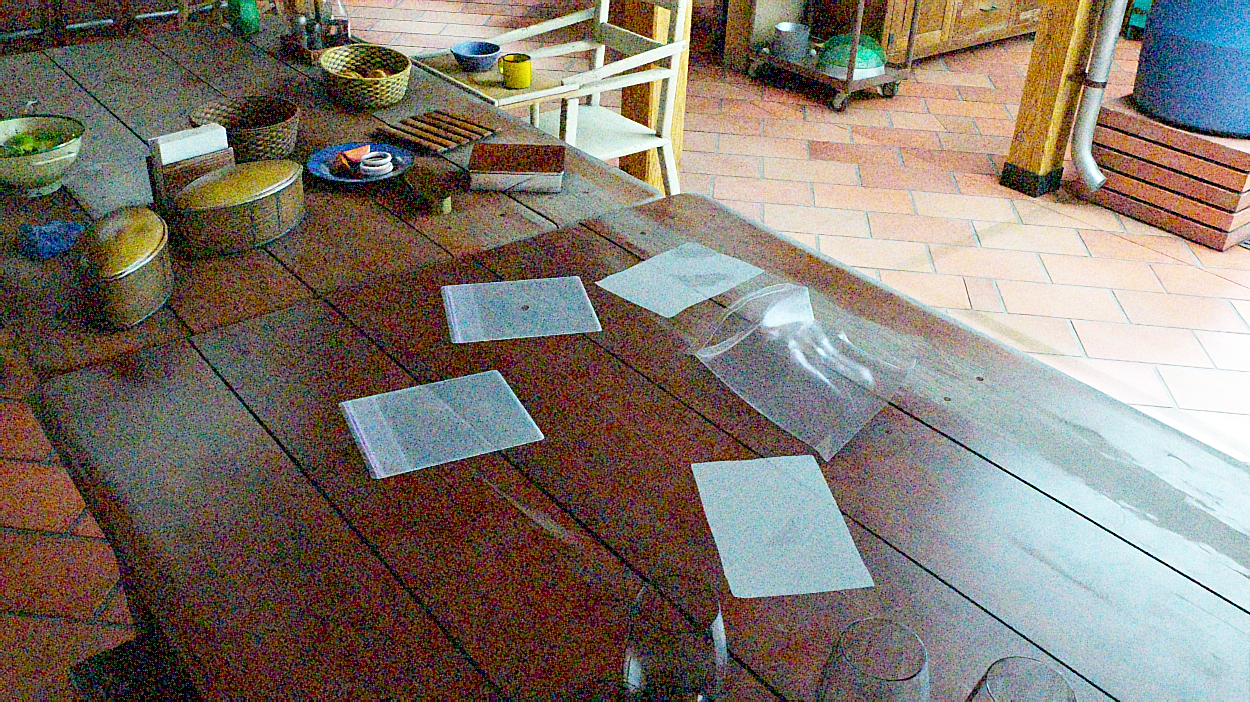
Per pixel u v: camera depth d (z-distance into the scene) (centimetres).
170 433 132.2
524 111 469.9
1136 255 371.4
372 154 207.5
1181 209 382.5
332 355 148.7
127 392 139.2
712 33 557.3
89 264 151.1
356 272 172.4
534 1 630.2
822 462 132.2
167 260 162.7
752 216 386.0
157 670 144.6
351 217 189.6
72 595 217.6
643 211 192.6
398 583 112.0
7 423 265.7
